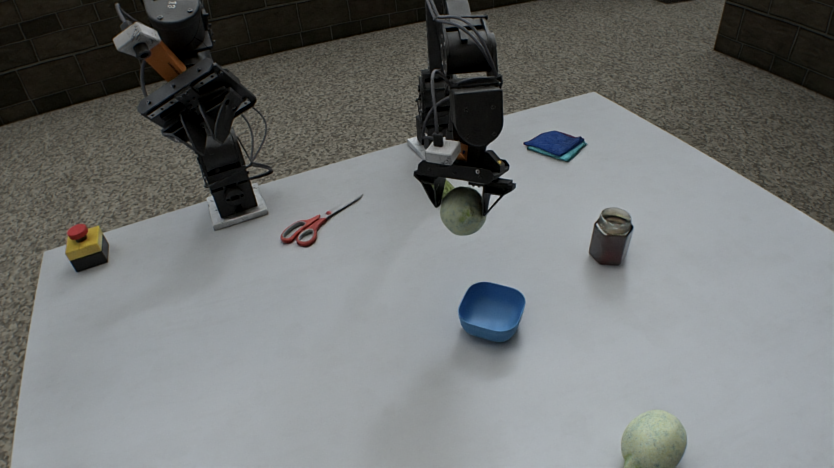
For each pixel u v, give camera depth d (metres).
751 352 0.759
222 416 0.733
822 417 0.661
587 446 0.666
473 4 4.980
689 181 1.123
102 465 0.675
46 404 0.756
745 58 3.750
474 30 0.625
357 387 0.763
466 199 0.750
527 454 0.664
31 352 0.841
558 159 1.222
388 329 0.847
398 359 0.799
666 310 0.839
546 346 0.800
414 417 0.718
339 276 0.952
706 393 0.712
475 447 0.677
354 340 0.833
